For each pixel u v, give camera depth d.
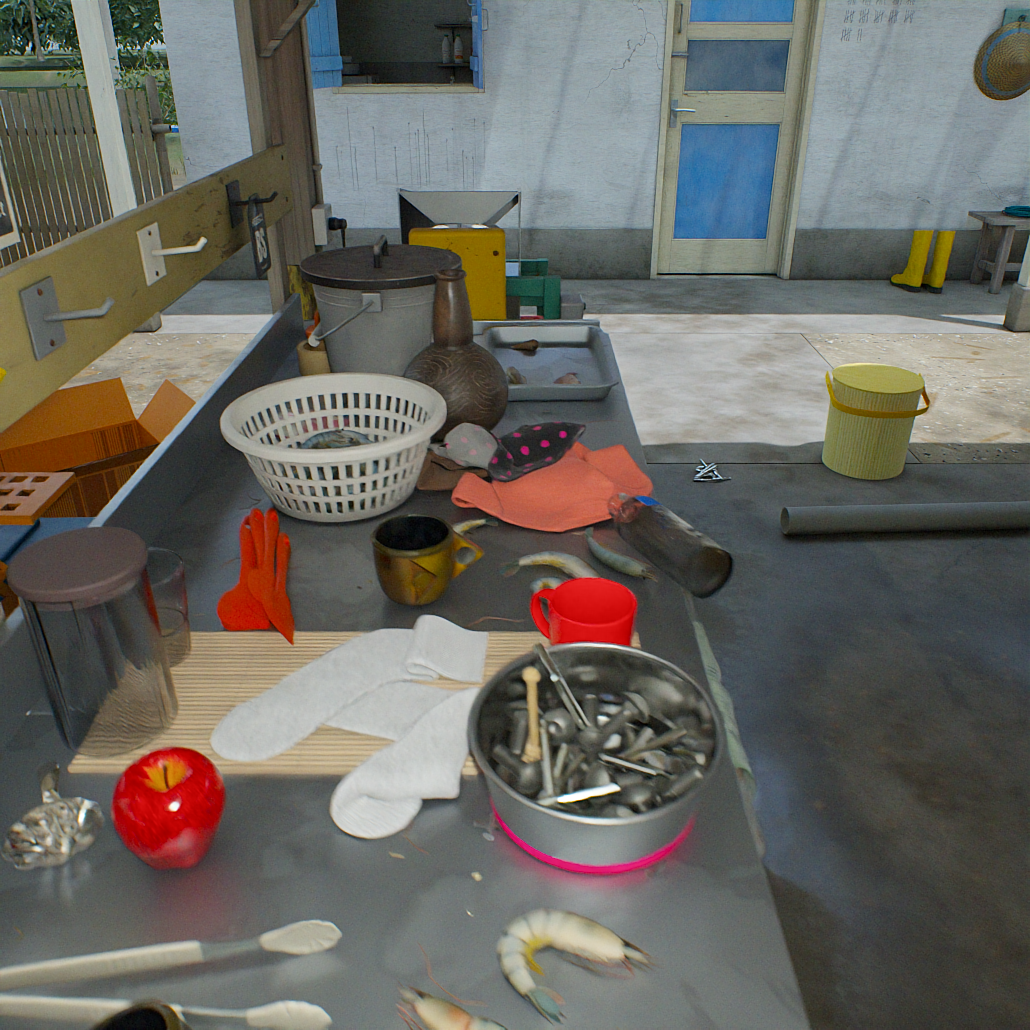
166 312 5.185
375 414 1.306
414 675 0.864
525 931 0.613
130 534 0.769
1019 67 5.149
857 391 3.103
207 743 0.792
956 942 1.576
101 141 4.402
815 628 2.416
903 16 5.151
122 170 4.466
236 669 0.884
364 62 8.633
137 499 1.065
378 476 1.117
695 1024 0.570
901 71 5.285
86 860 0.684
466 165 5.543
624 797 0.686
